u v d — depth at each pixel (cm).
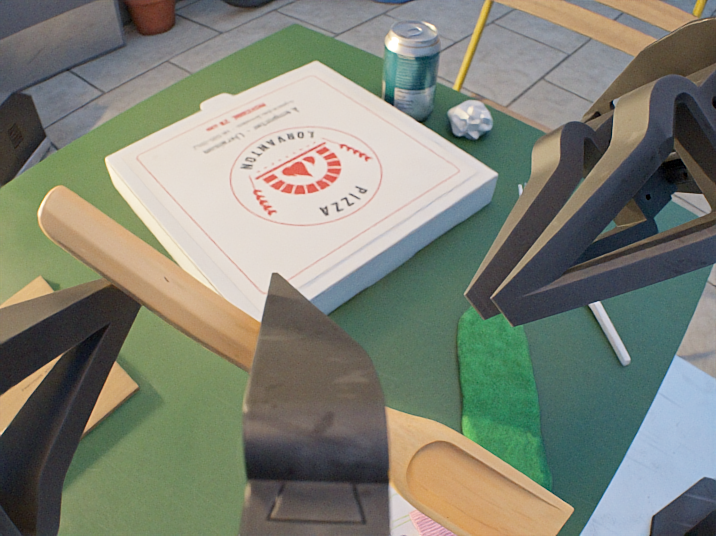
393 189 54.1
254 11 243.9
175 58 215.1
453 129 66.0
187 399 43.7
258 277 46.7
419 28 61.2
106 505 37.6
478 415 42.6
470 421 42.3
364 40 225.5
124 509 37.5
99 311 12.4
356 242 49.5
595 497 39.0
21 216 56.6
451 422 43.1
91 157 63.0
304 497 7.0
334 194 53.4
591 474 40.2
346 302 50.4
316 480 7.1
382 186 54.4
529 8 99.0
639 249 13.9
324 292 46.4
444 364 46.5
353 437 7.1
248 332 14.0
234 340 13.7
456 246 55.0
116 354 13.4
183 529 36.9
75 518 36.7
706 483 54.8
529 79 210.3
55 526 10.6
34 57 196.8
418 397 44.5
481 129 64.6
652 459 58.0
